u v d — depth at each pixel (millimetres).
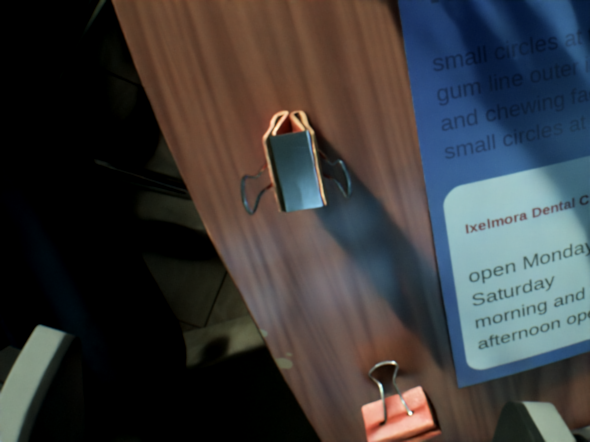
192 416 955
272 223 277
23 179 460
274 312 294
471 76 267
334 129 268
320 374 313
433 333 318
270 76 253
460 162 280
